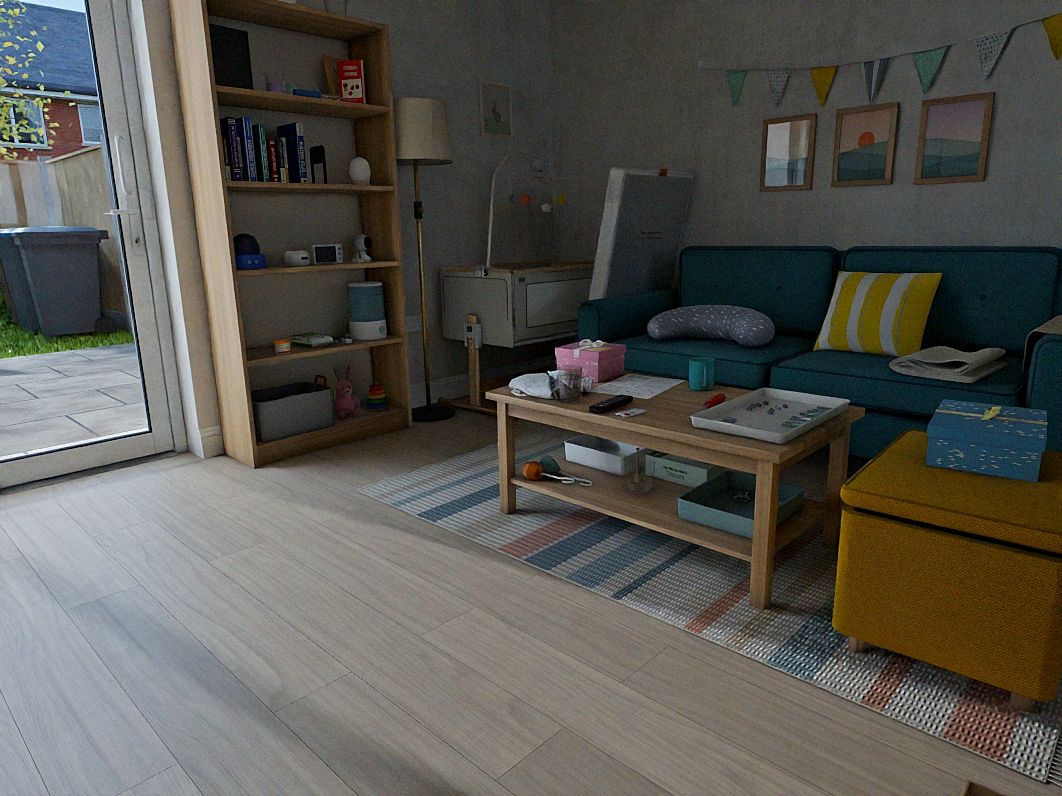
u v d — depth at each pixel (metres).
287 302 3.130
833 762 1.231
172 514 2.385
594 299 3.215
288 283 3.120
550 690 1.438
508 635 1.636
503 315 3.405
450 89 3.631
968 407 1.643
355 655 1.571
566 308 3.627
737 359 2.670
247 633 1.666
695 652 1.556
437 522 2.263
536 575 1.915
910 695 1.393
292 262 2.891
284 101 2.751
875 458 1.622
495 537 2.144
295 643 1.622
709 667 1.502
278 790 1.195
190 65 2.583
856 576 1.470
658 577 1.880
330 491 2.566
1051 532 1.228
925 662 1.496
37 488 2.660
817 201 3.208
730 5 3.326
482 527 2.218
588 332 3.151
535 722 1.346
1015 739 1.270
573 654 1.558
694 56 3.497
